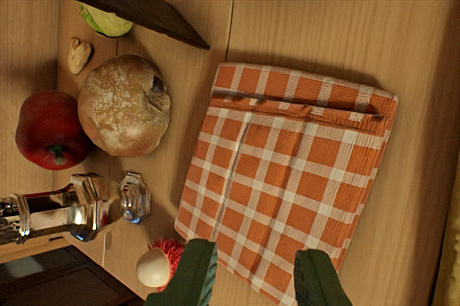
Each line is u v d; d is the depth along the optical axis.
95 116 0.247
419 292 0.157
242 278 0.208
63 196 0.247
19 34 0.388
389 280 0.166
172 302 0.072
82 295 1.670
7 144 0.399
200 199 0.231
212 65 0.243
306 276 0.088
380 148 0.157
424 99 0.153
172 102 0.275
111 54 0.337
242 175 0.202
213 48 0.241
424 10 0.152
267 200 0.194
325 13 0.184
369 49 0.169
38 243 0.441
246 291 0.229
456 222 0.138
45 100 0.332
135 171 0.315
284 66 0.202
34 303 1.558
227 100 0.214
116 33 0.291
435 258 0.152
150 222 0.302
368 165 0.156
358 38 0.172
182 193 0.245
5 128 0.394
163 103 0.266
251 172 0.198
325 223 0.172
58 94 0.347
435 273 0.153
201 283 0.082
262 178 0.194
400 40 0.159
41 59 0.413
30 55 0.402
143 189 0.300
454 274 0.139
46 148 0.328
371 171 0.158
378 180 0.168
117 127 0.246
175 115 0.273
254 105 0.200
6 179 0.405
